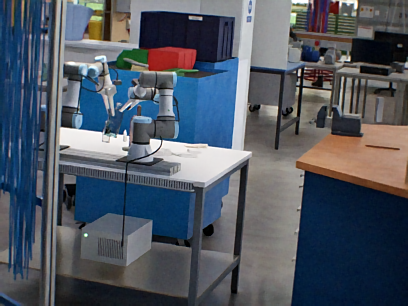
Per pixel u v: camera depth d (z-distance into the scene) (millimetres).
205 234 6259
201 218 4260
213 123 5865
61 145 4571
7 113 3161
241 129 8904
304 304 4743
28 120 3071
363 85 16735
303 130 11042
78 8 9446
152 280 4578
